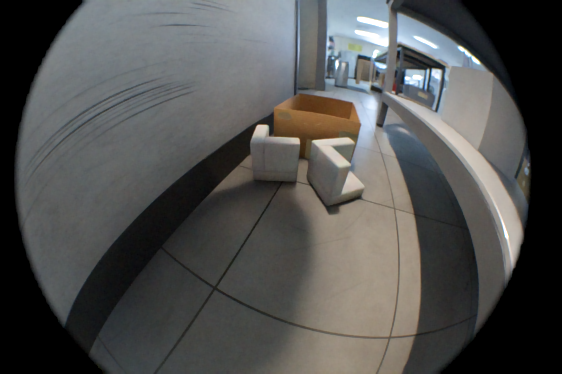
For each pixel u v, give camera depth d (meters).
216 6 0.200
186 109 0.270
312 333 0.163
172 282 0.219
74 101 0.068
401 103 0.456
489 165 0.122
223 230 0.323
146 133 0.206
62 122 0.059
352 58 7.148
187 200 0.334
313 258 0.273
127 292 0.171
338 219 0.343
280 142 0.374
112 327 0.087
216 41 0.260
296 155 0.389
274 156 0.395
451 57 2.087
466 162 0.121
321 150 0.351
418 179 0.451
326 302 0.204
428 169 0.505
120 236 0.179
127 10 0.061
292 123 0.485
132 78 0.145
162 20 0.130
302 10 1.317
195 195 0.357
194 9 0.165
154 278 0.216
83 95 0.079
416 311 0.139
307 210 0.367
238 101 0.418
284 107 0.557
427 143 0.266
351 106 0.656
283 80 0.655
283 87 0.678
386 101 0.671
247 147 0.532
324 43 1.458
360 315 0.173
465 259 0.165
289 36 0.564
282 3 0.400
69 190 0.087
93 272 0.110
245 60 0.377
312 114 0.444
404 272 0.216
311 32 1.503
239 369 0.109
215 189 0.422
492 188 0.064
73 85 0.056
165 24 0.140
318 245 0.295
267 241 0.305
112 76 0.112
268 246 0.296
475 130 0.183
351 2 2.298
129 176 0.193
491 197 0.055
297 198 0.397
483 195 0.073
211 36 0.241
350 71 7.719
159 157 0.245
